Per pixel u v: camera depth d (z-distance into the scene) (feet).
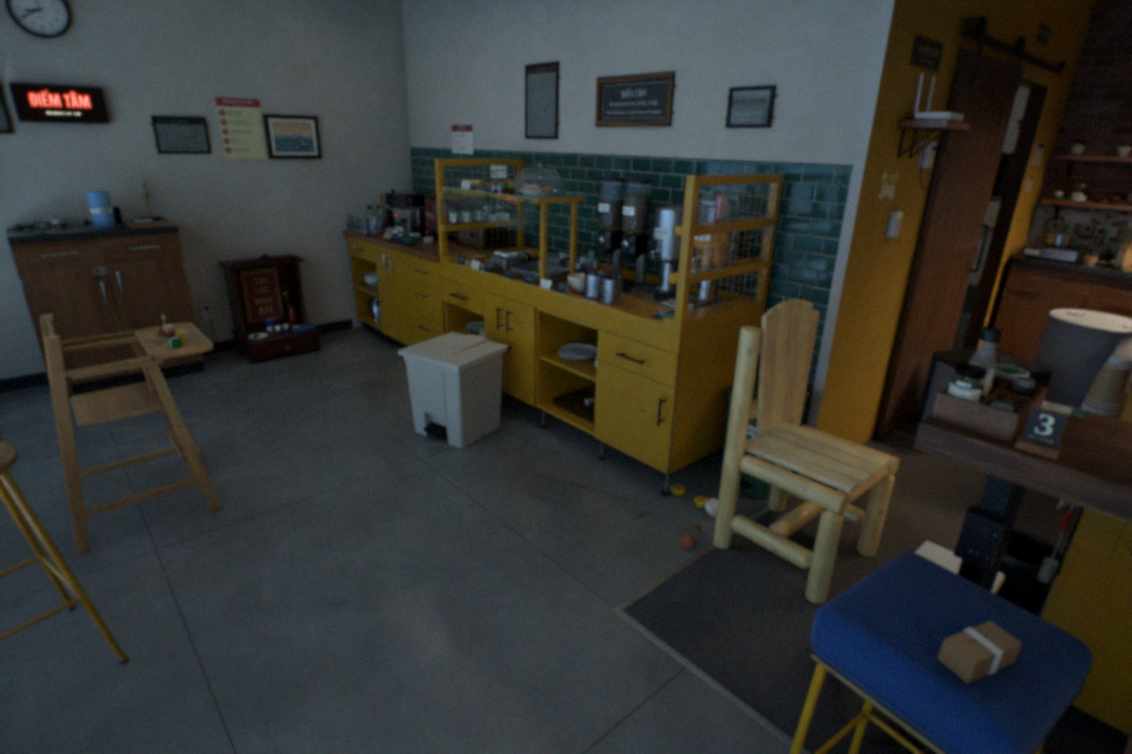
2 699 5.921
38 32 11.732
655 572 7.961
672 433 9.125
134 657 6.454
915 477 10.421
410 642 6.754
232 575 7.711
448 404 10.835
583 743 5.657
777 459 7.738
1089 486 3.685
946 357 11.462
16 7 11.435
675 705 6.066
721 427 10.055
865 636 3.767
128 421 11.769
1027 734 3.176
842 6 8.140
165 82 13.334
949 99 9.732
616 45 11.133
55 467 10.084
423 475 10.133
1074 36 13.545
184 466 10.221
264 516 8.931
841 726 5.876
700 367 9.122
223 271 15.152
